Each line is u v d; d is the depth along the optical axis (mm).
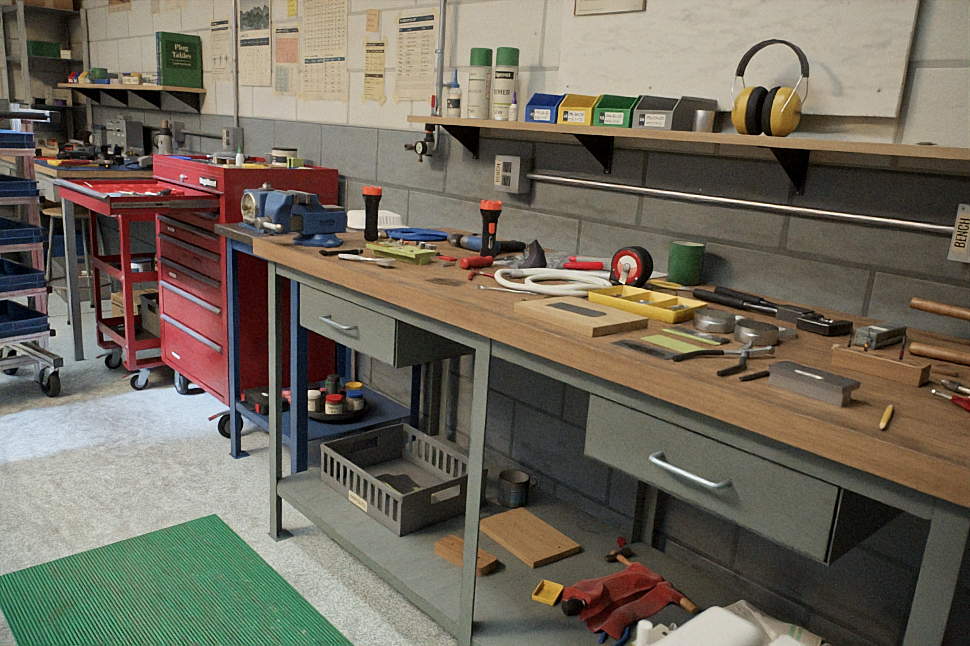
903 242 1558
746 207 1800
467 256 2048
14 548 2203
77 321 3761
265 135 3493
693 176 1894
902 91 1505
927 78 1490
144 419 3153
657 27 1882
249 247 2567
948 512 923
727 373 1159
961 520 913
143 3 4370
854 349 1237
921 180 1519
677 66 1855
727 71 1761
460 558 1917
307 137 3223
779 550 1844
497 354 1492
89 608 1955
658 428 1238
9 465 2692
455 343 1878
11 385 3430
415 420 2795
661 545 2108
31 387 3421
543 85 2220
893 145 1361
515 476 2299
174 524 2381
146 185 3137
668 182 1949
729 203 1809
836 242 1656
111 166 3871
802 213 1684
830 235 1664
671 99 1836
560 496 2373
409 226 2775
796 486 1075
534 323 1397
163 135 3911
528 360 1430
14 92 5353
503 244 2123
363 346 1857
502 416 2527
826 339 1413
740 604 1837
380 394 2965
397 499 2027
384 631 1947
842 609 1746
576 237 2198
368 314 1824
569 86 2109
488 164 2430
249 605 2006
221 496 2570
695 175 1890
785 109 1572
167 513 2442
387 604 2056
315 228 2053
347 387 2765
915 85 1507
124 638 1854
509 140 2350
